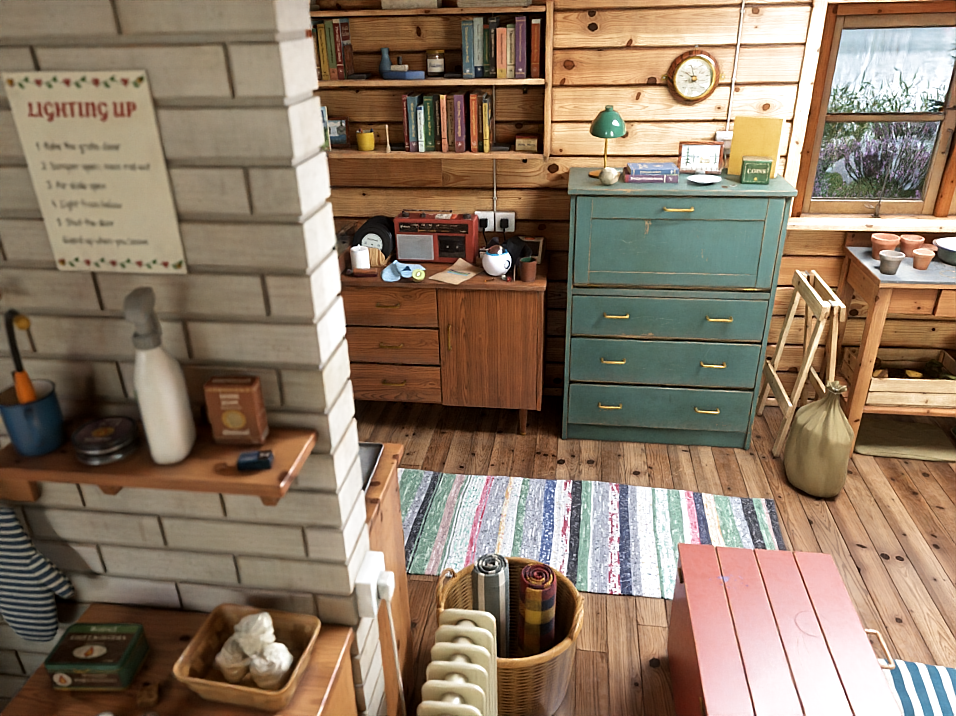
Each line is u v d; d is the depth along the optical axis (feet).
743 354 9.596
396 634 5.994
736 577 6.125
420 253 10.297
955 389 9.456
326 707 3.829
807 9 8.912
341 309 3.776
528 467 9.961
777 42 9.112
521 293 9.548
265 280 3.379
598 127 8.875
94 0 2.910
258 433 3.527
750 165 8.819
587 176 9.523
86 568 4.371
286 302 3.394
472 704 4.573
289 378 3.574
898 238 9.310
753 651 5.432
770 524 8.748
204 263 3.359
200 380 3.652
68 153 3.197
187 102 3.062
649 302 9.460
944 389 9.471
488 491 9.464
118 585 4.401
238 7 2.849
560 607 6.818
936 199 9.833
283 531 4.025
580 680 6.829
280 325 3.454
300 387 3.588
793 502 9.144
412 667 6.699
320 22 9.586
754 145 9.120
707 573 6.176
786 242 10.180
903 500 9.131
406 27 9.636
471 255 10.182
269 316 3.460
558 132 9.955
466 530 8.776
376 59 9.864
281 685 3.811
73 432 3.704
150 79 3.018
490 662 4.835
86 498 4.118
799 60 9.165
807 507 9.047
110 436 3.466
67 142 3.175
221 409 3.476
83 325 3.604
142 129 3.102
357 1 9.582
